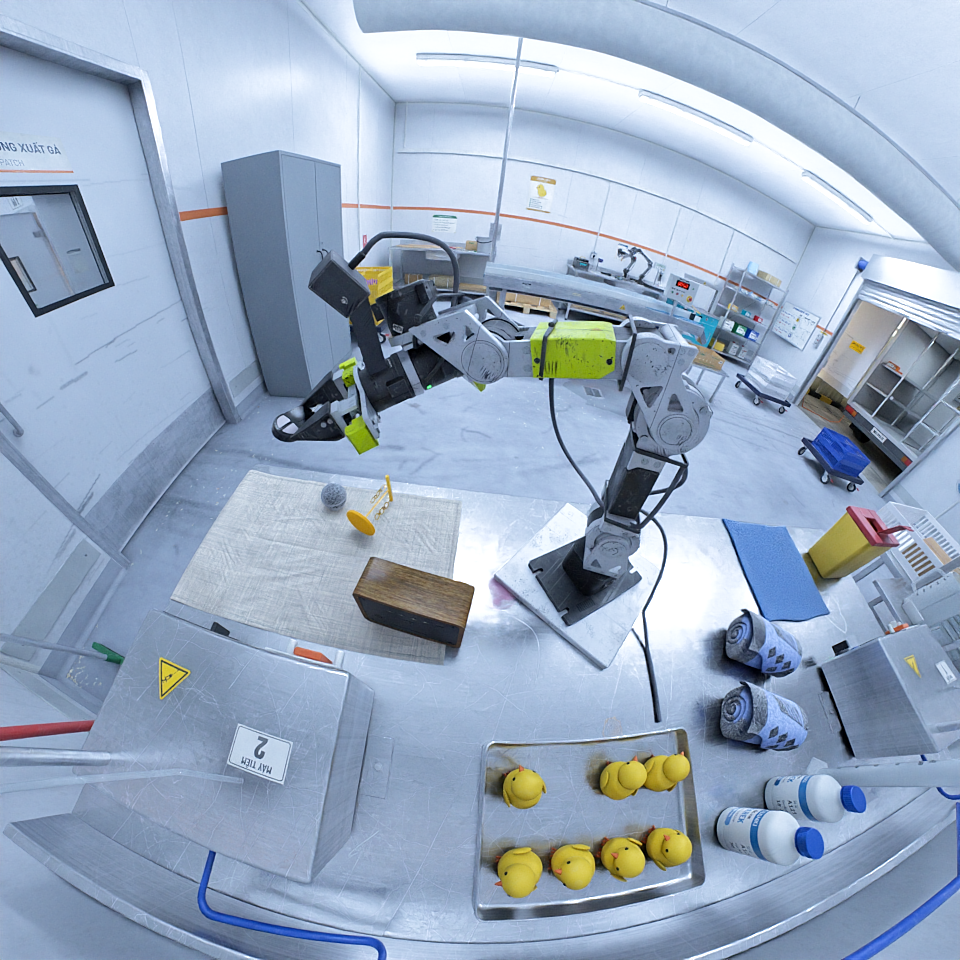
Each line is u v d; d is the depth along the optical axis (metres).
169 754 0.163
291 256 1.590
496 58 1.708
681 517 0.657
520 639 0.444
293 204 1.409
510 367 0.292
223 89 0.857
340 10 1.035
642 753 0.320
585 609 0.462
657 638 0.451
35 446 0.678
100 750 0.140
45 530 0.693
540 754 0.325
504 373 0.288
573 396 2.790
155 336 1.240
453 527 0.580
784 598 0.502
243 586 0.438
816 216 2.746
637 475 0.321
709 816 0.245
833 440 2.520
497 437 2.210
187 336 1.488
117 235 0.802
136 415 1.226
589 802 0.277
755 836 0.178
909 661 0.244
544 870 0.217
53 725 0.236
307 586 0.461
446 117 3.079
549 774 0.306
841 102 0.782
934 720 0.174
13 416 0.574
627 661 0.424
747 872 0.181
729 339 5.141
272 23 0.842
